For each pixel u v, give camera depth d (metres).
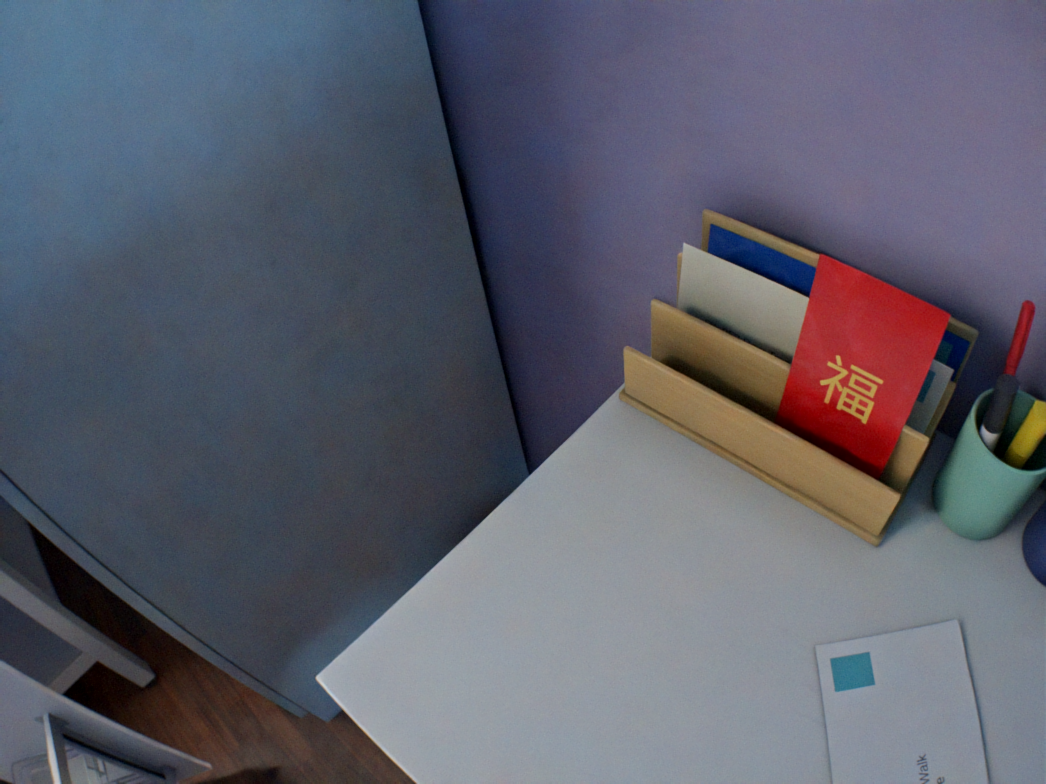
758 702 0.377
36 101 0.369
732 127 0.477
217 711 1.103
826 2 0.352
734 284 0.484
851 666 0.378
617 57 0.505
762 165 0.481
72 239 0.448
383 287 0.751
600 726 0.383
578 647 0.421
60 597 1.296
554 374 0.933
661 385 0.506
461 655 0.426
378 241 0.713
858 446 0.435
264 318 0.644
